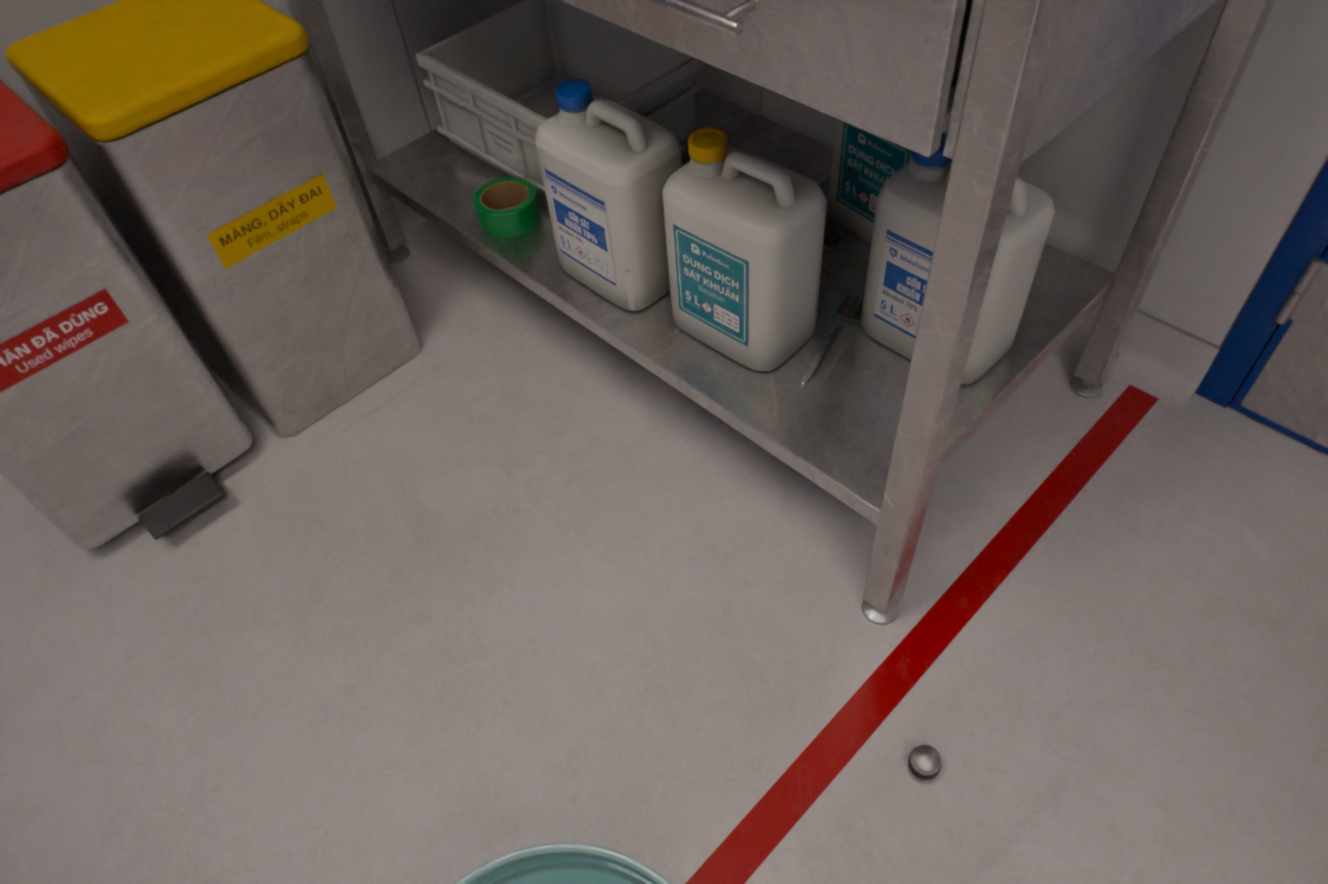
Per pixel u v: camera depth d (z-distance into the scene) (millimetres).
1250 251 1269
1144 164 1305
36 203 1074
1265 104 1147
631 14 863
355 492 1453
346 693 1232
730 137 1634
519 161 1533
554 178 1270
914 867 1046
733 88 1815
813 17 713
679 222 1163
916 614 1250
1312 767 1087
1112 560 1283
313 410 1536
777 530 1353
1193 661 1181
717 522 1369
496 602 1307
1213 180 1249
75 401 1233
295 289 1388
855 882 1040
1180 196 1173
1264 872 1019
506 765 1154
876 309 1240
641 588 1305
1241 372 1385
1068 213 1440
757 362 1243
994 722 1147
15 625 1336
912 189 1102
